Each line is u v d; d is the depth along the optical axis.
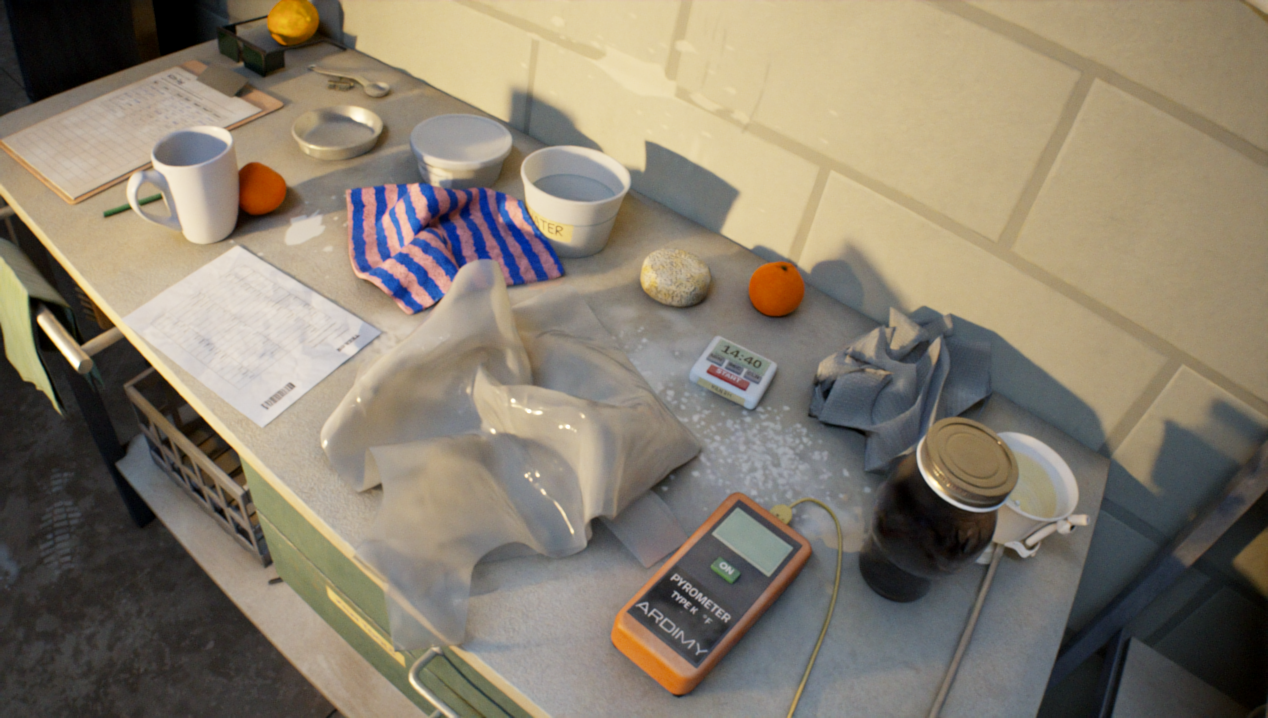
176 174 0.689
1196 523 0.680
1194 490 0.723
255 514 1.285
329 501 0.580
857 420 0.732
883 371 0.718
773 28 0.764
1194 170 0.591
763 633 0.564
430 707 0.730
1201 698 0.727
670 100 0.881
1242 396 0.651
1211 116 0.562
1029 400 0.797
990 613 0.604
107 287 0.698
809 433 0.719
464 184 0.891
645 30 0.852
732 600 0.536
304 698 1.262
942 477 0.508
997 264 0.748
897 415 0.730
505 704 0.592
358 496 0.589
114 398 1.634
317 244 0.796
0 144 0.837
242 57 1.085
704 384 0.733
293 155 0.910
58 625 1.240
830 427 0.729
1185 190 0.604
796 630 0.569
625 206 0.938
